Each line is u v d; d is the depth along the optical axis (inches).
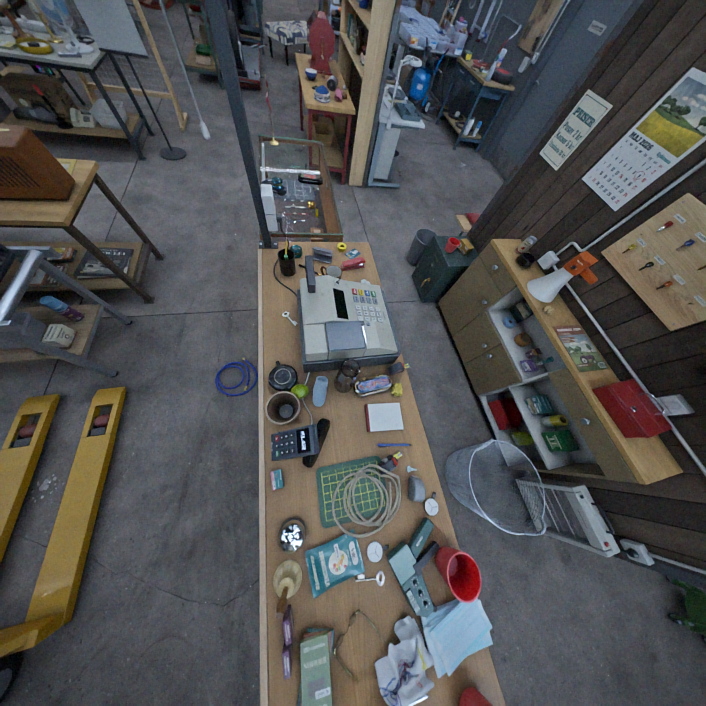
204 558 50.14
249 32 180.04
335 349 29.88
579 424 46.96
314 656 21.88
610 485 50.79
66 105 96.93
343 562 25.45
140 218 90.07
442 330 89.41
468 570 26.15
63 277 51.60
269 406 29.61
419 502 30.23
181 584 47.84
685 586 59.41
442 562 25.87
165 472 55.75
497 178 156.51
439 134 174.03
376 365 38.22
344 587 25.34
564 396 49.21
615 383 43.90
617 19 98.39
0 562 44.21
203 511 53.64
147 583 47.13
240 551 51.58
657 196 39.89
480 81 136.97
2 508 46.29
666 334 41.23
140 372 64.94
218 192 104.26
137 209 91.90
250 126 134.64
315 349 29.79
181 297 77.56
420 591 24.94
